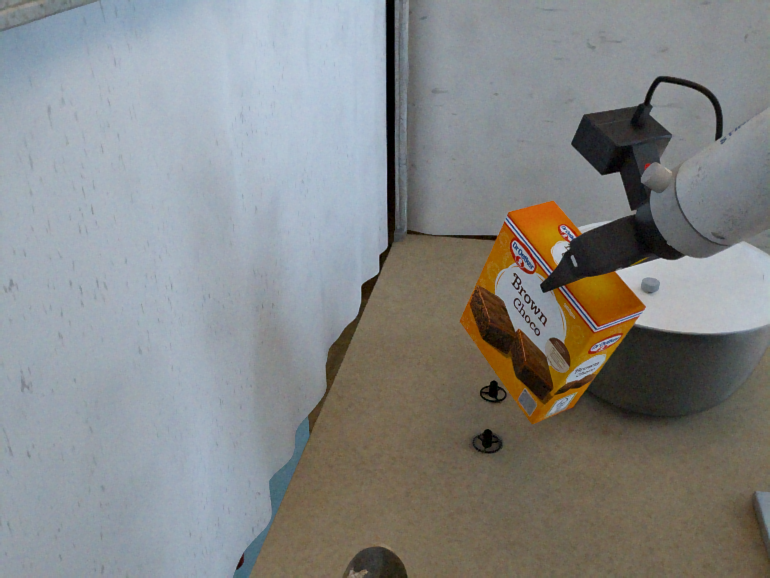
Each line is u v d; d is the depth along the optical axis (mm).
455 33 1257
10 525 406
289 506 839
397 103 1303
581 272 631
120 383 491
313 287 923
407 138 1347
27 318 403
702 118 1249
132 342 499
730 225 549
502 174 1372
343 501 845
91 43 426
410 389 1021
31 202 396
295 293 880
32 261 402
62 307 430
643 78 1237
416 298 1231
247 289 732
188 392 596
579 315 712
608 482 868
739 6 1159
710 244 575
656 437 934
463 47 1266
